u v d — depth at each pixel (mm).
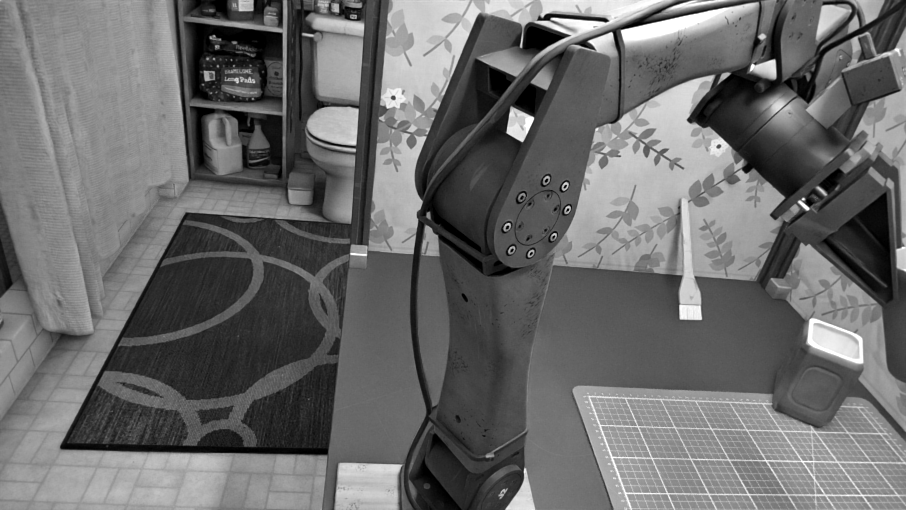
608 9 863
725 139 508
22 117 1374
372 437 696
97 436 1504
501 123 391
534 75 310
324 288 2174
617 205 1033
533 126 313
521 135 953
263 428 1604
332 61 2613
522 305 392
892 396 860
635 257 1092
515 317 394
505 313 385
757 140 481
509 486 506
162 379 1697
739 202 1050
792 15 411
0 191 1458
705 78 928
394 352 826
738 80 483
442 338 866
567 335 914
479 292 378
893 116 893
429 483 546
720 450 751
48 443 1478
